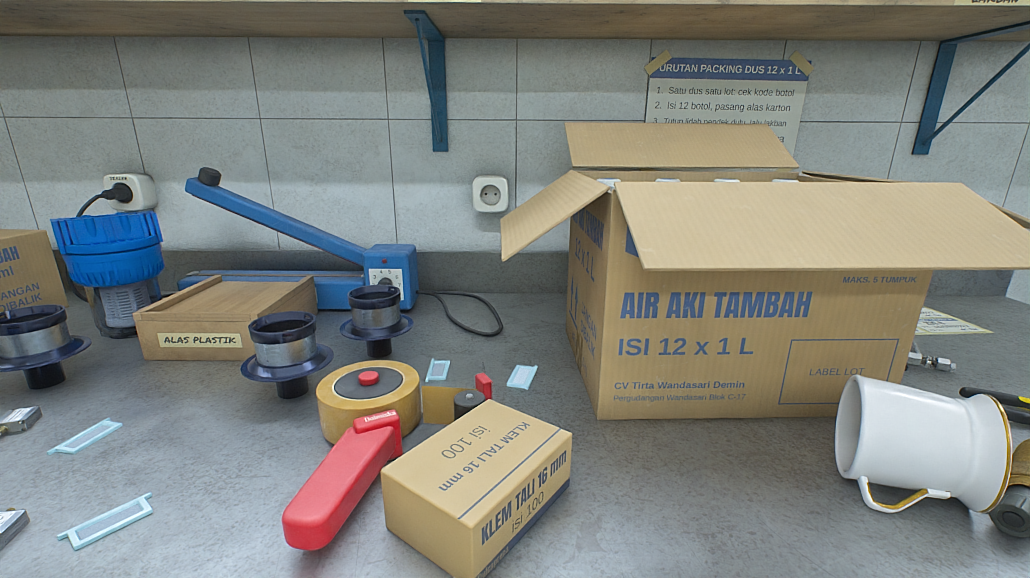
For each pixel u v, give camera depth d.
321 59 0.893
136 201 0.933
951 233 0.418
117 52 0.890
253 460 0.488
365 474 0.419
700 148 0.772
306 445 0.512
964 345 0.771
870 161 0.947
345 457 0.426
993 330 0.833
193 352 0.698
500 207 0.934
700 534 0.400
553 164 0.951
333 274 0.919
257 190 0.968
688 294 0.515
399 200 0.974
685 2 0.647
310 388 0.628
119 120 0.927
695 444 0.518
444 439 0.424
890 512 0.419
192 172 0.958
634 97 0.912
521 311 0.911
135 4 0.665
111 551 0.380
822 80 0.902
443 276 1.006
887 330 0.536
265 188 0.967
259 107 0.919
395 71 0.899
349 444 0.445
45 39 0.884
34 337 0.594
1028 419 0.547
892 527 0.408
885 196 0.462
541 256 0.992
